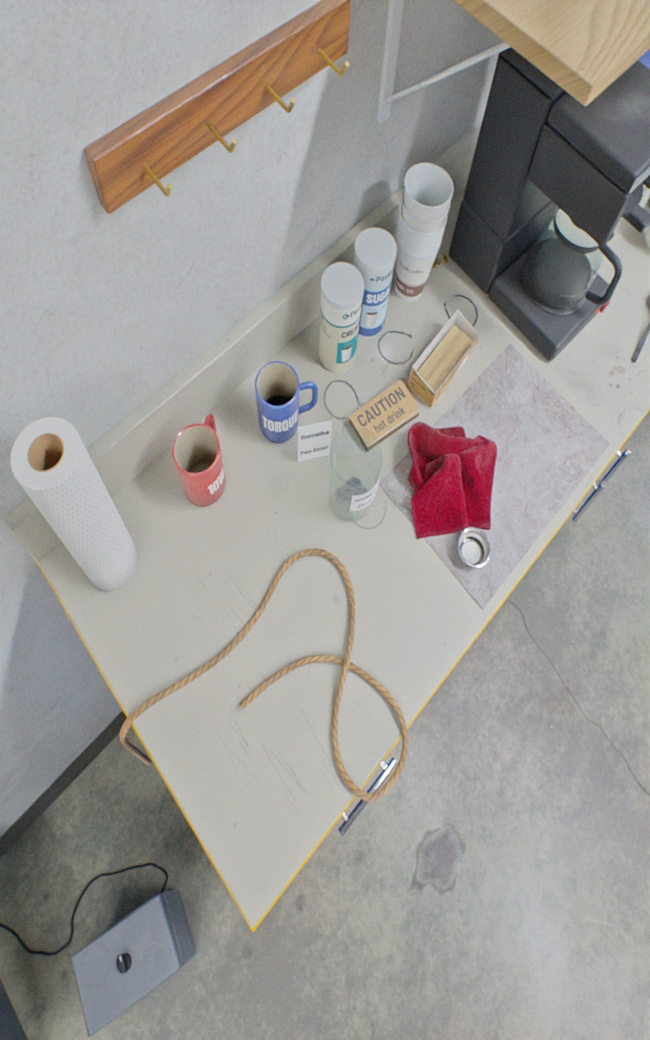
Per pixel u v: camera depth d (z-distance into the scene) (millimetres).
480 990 1526
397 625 932
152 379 927
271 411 964
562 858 1651
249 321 1012
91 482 735
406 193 1009
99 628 904
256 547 968
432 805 1683
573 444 1075
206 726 860
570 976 1548
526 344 1157
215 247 864
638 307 1209
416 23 913
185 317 902
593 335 1175
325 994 1504
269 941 1539
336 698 874
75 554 821
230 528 977
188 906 1558
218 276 905
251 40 707
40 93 565
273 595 939
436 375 1087
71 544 792
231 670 892
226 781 834
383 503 1010
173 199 756
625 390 1129
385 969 1531
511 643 1872
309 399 1081
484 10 667
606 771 1744
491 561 980
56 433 703
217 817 817
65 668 1253
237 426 1051
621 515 2064
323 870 1607
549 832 1674
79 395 829
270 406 955
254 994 1496
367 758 856
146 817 1630
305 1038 1468
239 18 678
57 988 1477
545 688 1825
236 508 991
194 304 900
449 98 1103
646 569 1993
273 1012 1484
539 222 1157
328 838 1637
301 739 861
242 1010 1482
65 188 638
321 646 913
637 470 2137
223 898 1569
